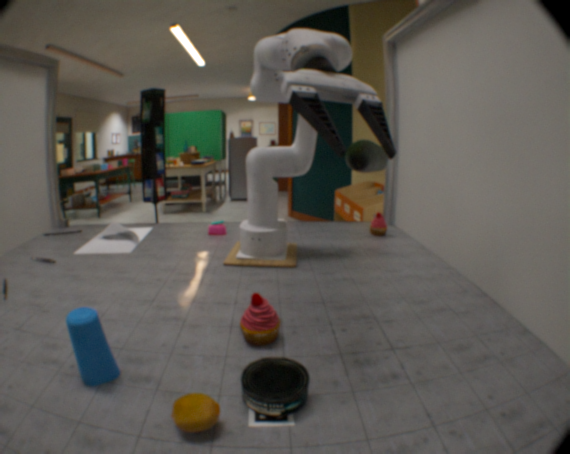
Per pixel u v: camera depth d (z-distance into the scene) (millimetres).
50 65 957
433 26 715
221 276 749
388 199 1192
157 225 1218
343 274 758
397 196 1178
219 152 5960
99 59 4468
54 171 1145
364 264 819
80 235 1083
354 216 2702
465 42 583
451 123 738
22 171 945
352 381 396
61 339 449
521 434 234
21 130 900
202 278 736
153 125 3080
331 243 994
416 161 990
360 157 305
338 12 3134
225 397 370
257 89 687
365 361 437
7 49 656
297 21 3688
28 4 1762
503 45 443
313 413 342
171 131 5786
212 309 596
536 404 271
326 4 3070
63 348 426
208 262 836
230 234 1092
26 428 244
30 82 888
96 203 4911
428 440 275
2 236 839
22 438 225
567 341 329
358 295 649
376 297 637
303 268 798
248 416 338
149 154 3253
